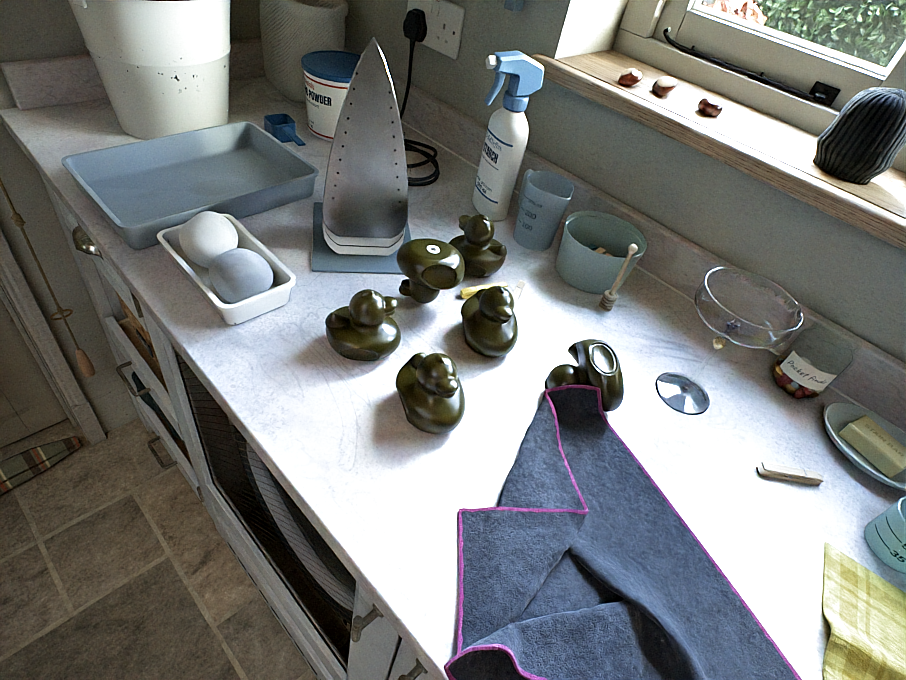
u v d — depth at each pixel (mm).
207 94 898
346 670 884
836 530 563
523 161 947
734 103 828
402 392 559
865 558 544
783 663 455
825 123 767
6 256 1050
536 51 867
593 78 805
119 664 1140
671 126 736
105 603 1218
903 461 614
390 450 550
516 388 638
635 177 834
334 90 943
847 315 700
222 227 663
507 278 792
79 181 725
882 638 483
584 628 441
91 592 1229
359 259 764
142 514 1375
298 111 1092
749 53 819
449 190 954
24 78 901
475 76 975
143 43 791
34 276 1130
